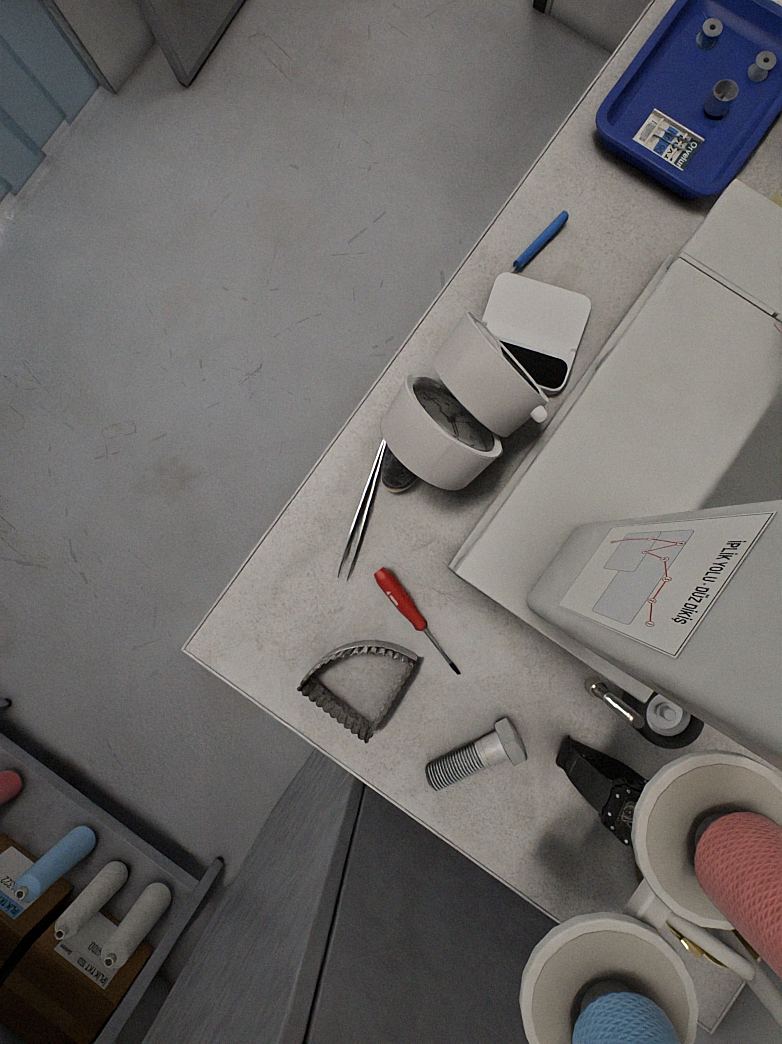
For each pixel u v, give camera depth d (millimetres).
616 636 133
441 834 316
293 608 325
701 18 335
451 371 245
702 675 93
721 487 249
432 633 322
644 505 249
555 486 250
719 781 188
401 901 321
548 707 318
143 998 1047
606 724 317
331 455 330
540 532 249
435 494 327
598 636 144
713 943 193
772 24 324
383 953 273
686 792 188
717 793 188
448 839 316
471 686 320
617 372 253
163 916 996
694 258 255
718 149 330
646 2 1068
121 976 913
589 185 336
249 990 289
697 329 253
